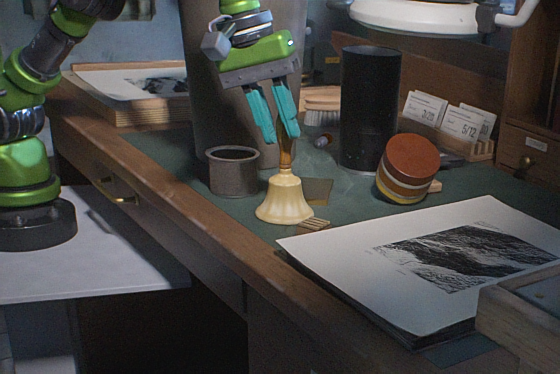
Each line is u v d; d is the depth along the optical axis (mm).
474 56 1708
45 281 1175
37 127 1253
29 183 1250
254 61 920
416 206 1142
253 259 915
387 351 751
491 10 977
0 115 1183
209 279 1092
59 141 1565
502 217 1088
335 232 961
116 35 3233
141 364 1970
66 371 1420
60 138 1554
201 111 1179
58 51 1127
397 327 766
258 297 974
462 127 1412
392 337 778
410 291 842
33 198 1251
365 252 926
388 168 1086
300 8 1127
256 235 982
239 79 930
